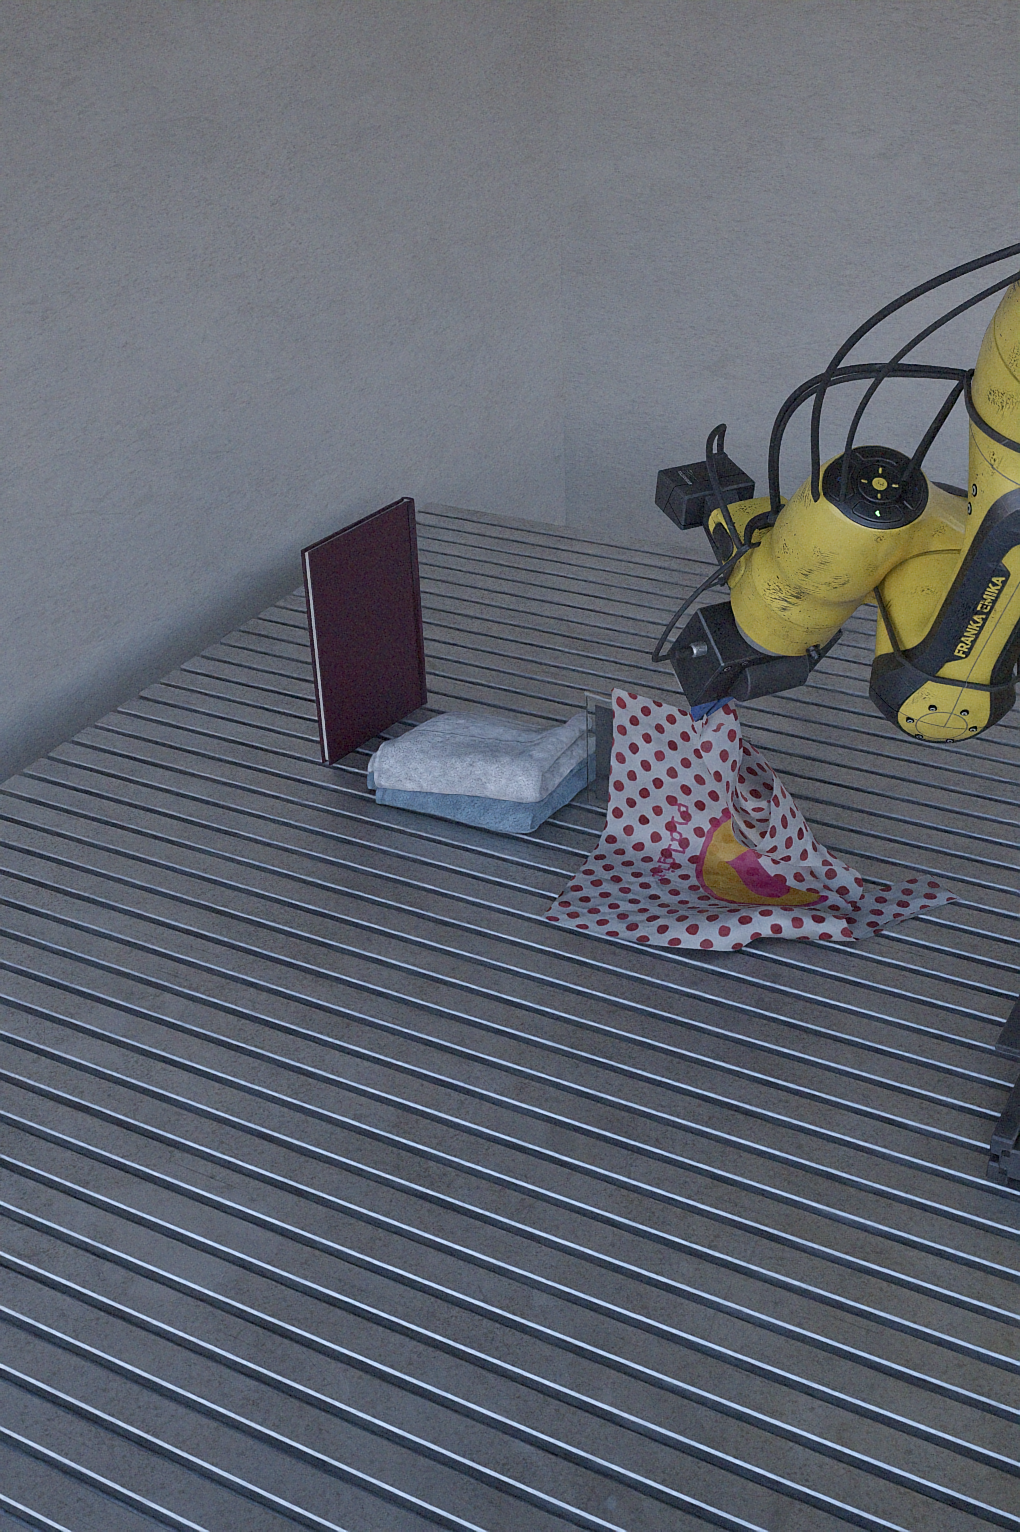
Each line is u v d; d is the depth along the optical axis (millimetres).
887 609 1246
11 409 1859
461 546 2280
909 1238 1205
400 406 2546
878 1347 1123
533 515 3000
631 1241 1210
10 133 1776
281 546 2354
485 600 2133
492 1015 1432
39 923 1569
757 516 1315
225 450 2201
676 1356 1122
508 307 2768
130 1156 1302
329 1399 1103
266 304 2212
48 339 1885
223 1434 1082
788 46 2557
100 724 1892
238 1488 1056
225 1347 1141
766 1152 1286
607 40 2683
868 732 1821
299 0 2141
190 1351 1155
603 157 2772
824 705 1876
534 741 1691
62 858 1662
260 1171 1284
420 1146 1301
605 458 3020
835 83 2549
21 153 1794
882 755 1782
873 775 1741
